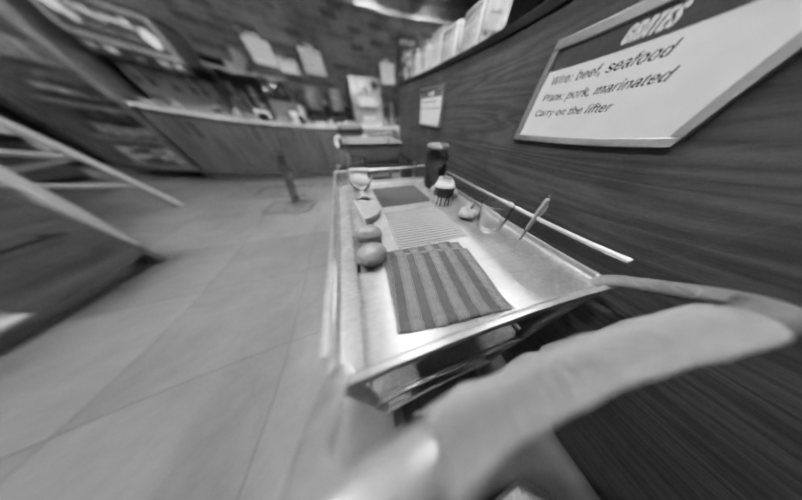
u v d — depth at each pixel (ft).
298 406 2.555
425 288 1.016
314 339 3.192
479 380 0.486
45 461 2.536
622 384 0.478
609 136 1.278
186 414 2.614
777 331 0.610
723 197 1.042
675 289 0.856
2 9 6.940
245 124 8.803
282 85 9.249
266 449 2.332
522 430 0.397
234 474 2.251
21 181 4.594
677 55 1.090
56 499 2.351
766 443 1.220
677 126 1.089
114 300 3.979
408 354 0.711
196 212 6.891
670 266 1.202
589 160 1.392
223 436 2.440
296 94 10.241
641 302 1.343
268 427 2.446
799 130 0.931
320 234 5.900
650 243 1.235
